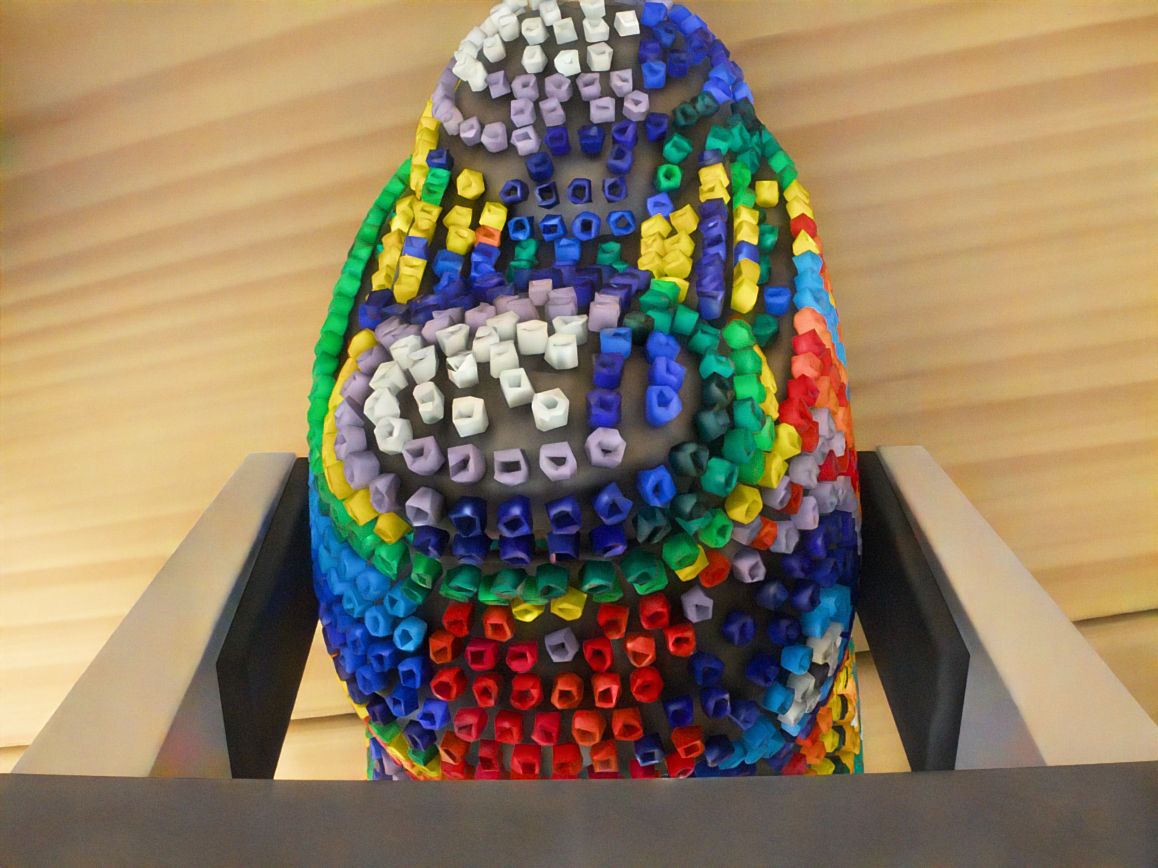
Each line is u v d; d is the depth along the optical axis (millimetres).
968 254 145
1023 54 130
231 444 172
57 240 155
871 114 136
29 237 155
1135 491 164
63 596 193
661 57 118
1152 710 188
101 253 155
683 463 83
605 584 87
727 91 117
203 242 153
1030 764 79
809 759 116
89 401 170
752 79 135
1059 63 131
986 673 88
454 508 82
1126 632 180
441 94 121
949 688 92
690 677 96
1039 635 89
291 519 110
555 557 83
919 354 154
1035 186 139
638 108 113
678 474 84
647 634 93
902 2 129
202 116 143
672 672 95
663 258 105
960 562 99
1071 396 156
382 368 89
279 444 171
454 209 112
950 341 153
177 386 167
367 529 91
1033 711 81
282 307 158
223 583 98
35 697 209
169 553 186
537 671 95
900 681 103
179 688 84
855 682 133
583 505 83
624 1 121
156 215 151
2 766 223
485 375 86
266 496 112
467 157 117
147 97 142
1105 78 131
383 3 134
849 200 143
